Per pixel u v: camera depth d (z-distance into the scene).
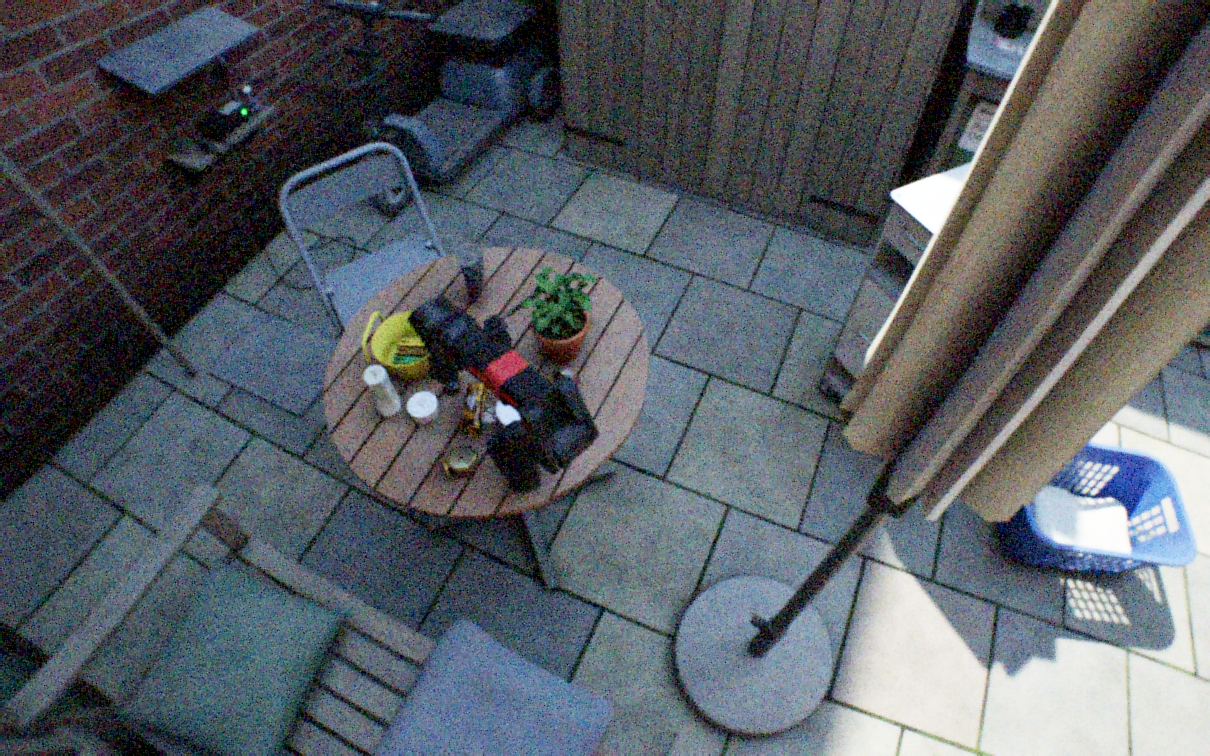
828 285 2.556
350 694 1.186
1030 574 1.835
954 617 1.754
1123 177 0.332
